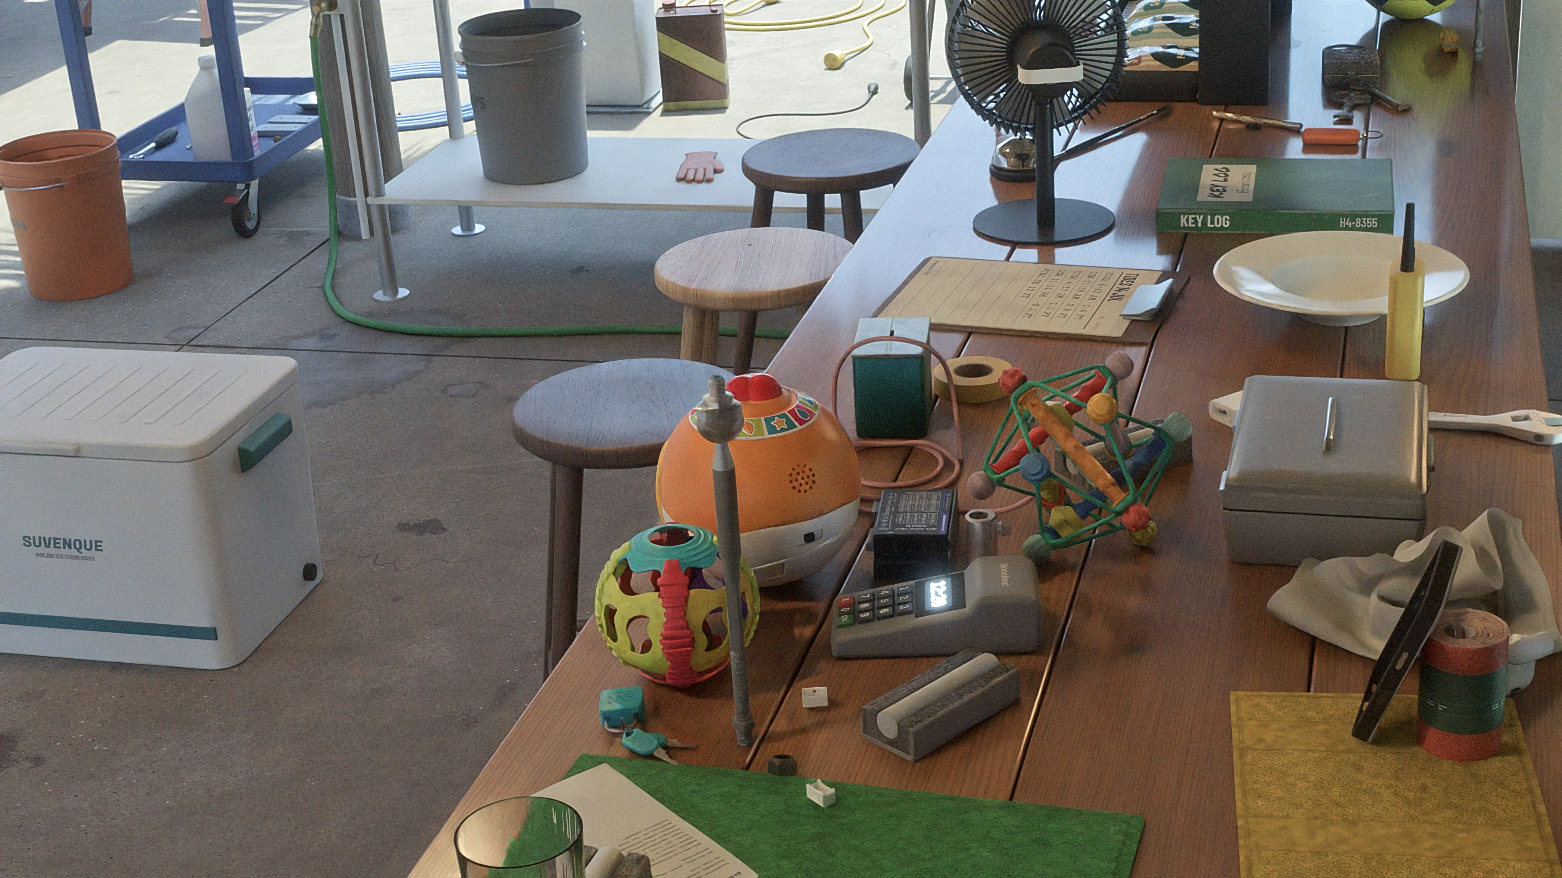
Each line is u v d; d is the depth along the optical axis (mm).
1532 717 1690
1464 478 2077
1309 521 1908
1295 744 1668
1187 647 1820
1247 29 3223
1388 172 2834
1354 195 2758
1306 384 2090
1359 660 1784
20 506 3786
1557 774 1618
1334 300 2490
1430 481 1997
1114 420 1908
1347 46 3469
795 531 1880
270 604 3929
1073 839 1573
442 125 6981
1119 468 1963
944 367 2224
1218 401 2226
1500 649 1602
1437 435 2168
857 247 2790
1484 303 2482
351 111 5853
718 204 5211
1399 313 2265
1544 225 5335
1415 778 1617
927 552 1956
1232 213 2742
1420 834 1553
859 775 1675
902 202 2946
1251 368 2351
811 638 1877
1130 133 3174
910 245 2785
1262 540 1929
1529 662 1710
